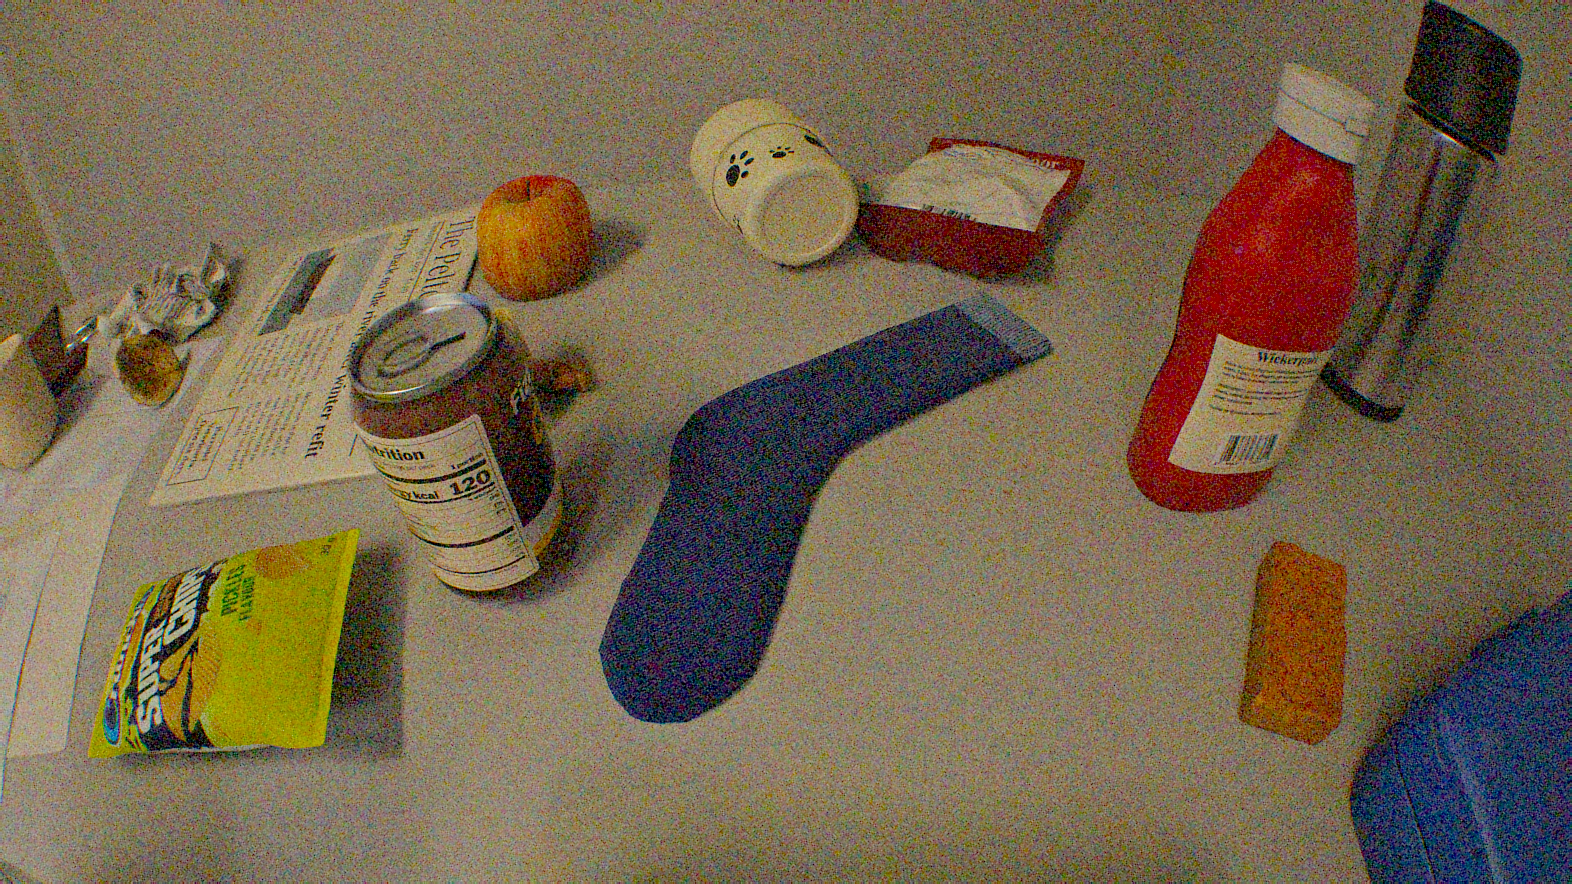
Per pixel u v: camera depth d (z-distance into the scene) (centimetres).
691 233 49.1
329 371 40.1
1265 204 20.9
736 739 24.9
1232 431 26.8
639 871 21.5
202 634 22.6
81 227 82.3
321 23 69.2
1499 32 22.9
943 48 77.3
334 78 75.2
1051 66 77.8
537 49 76.5
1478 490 29.8
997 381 37.5
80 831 18.8
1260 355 23.9
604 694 26.2
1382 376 32.2
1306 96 17.7
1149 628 26.8
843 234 43.2
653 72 79.8
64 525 32.2
